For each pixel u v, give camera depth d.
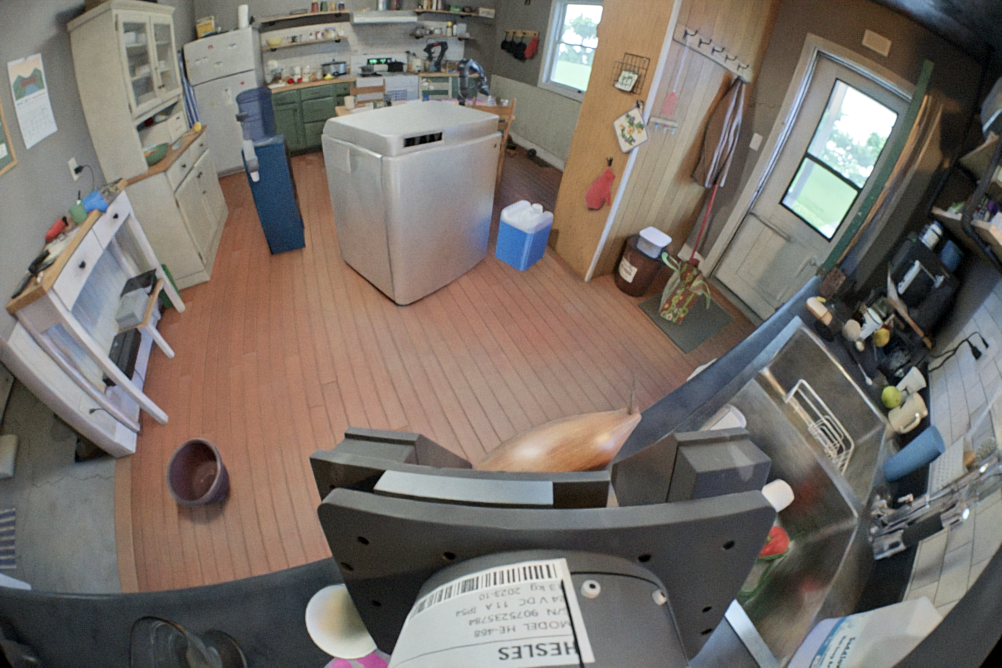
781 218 1.843
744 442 0.079
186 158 1.490
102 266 0.989
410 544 0.058
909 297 0.691
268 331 1.599
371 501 0.062
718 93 1.479
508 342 1.764
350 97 2.356
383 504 0.061
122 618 0.133
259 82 2.630
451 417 1.422
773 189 1.827
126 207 0.991
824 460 0.434
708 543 0.051
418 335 1.723
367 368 1.539
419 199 1.421
